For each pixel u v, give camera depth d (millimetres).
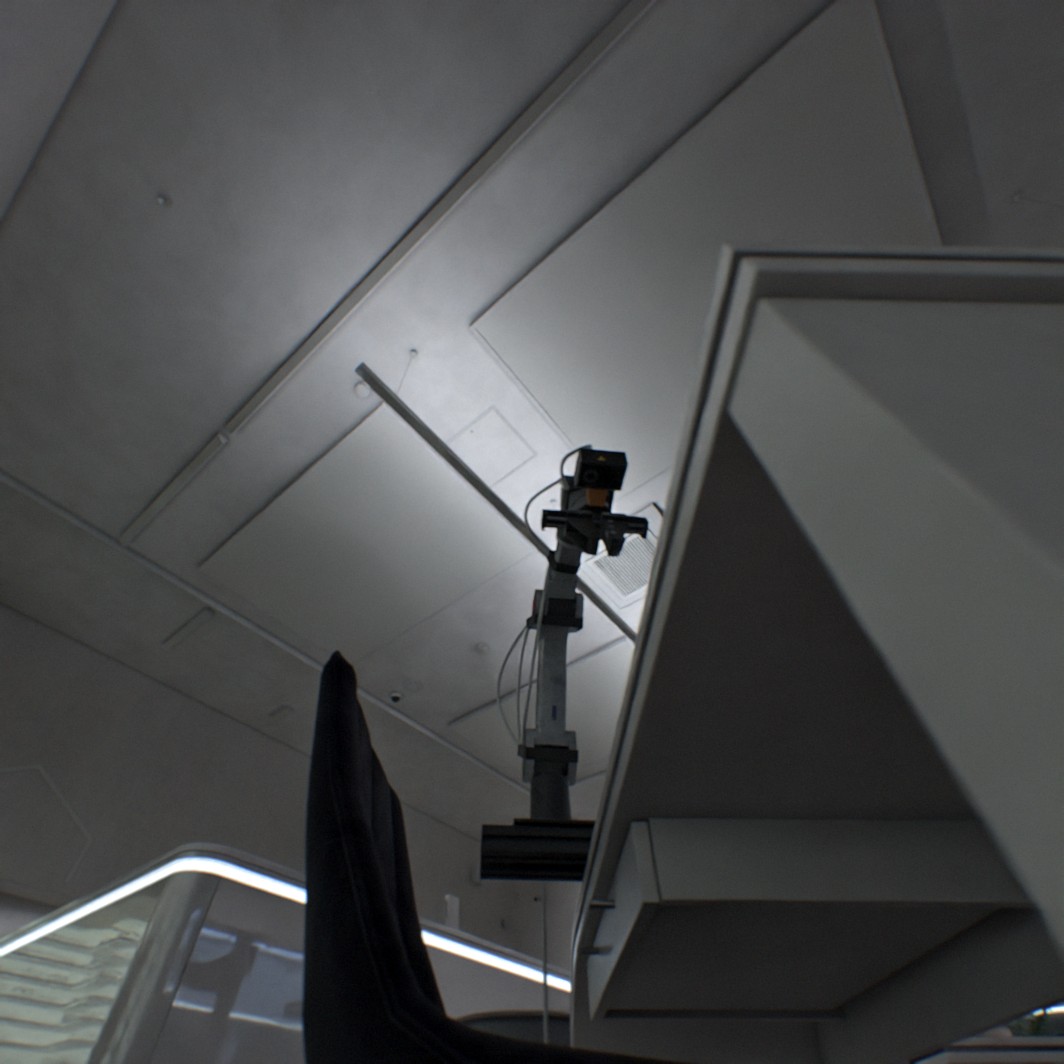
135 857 4954
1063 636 114
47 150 2891
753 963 733
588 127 2829
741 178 2924
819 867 578
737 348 278
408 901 754
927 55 2650
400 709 6166
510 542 4538
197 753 5796
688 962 730
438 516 4366
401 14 2560
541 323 3408
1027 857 121
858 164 2884
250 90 2735
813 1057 987
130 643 5438
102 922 1719
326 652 5437
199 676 5779
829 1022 958
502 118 2806
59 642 5293
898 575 163
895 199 2985
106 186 2994
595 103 2767
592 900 709
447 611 5147
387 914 405
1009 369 198
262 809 6049
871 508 176
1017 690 124
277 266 3250
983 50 2639
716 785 569
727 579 381
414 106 2775
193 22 2577
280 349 3567
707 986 810
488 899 7979
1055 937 559
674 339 3471
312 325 3469
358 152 2897
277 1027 1553
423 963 711
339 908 408
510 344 3491
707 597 392
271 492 4285
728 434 309
